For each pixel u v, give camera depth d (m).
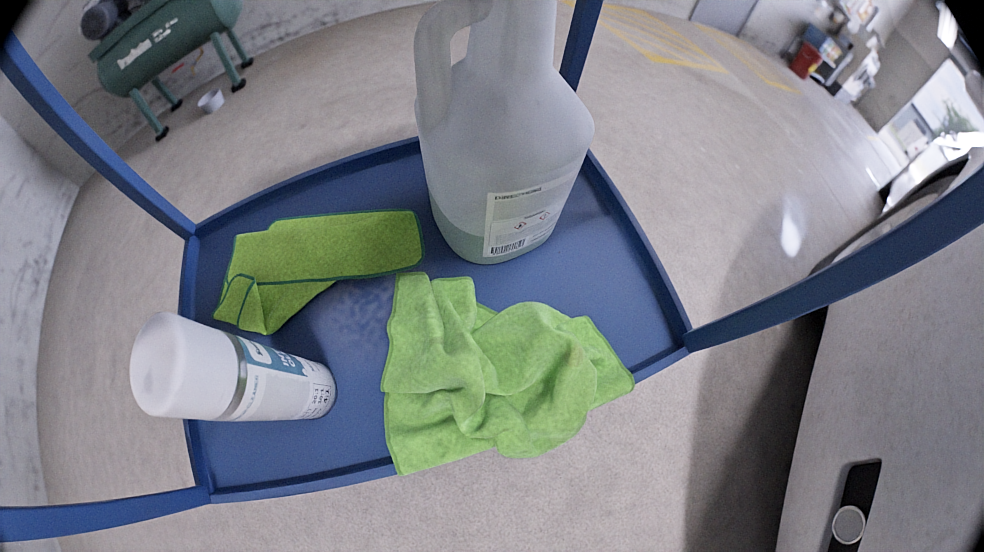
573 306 0.341
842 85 1.699
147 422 0.441
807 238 0.734
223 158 0.723
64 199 0.614
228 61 0.743
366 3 1.051
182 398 0.104
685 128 0.846
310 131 0.751
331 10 1.003
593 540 0.444
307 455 0.271
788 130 1.025
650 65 1.012
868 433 0.169
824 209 0.819
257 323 0.299
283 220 0.364
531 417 0.274
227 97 0.866
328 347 0.313
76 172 0.653
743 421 0.522
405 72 0.863
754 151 0.867
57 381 0.393
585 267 0.359
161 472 0.406
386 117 0.769
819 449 0.254
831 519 0.171
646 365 0.311
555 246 0.366
